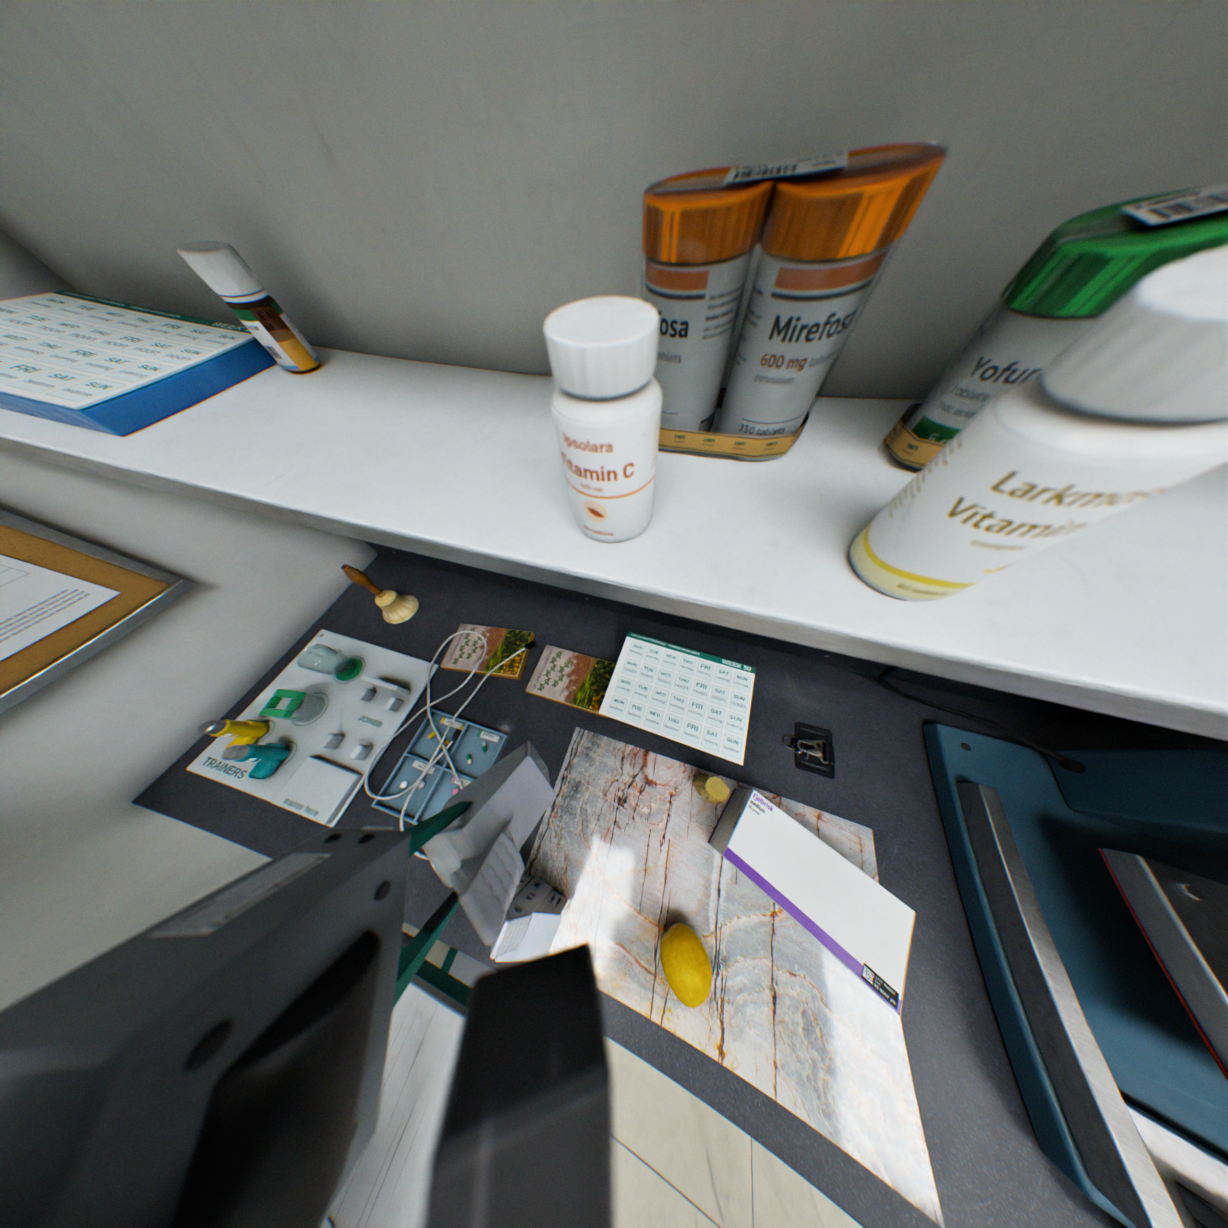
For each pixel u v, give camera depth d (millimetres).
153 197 310
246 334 332
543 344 289
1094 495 100
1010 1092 360
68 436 278
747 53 167
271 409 298
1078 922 393
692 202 138
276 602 644
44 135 307
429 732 567
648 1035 380
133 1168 84
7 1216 77
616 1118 911
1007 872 389
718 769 510
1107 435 93
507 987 72
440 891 456
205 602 558
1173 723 141
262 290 295
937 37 157
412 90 208
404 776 533
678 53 172
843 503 195
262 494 235
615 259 230
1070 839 427
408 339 326
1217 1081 350
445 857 208
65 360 300
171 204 309
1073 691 141
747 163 187
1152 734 491
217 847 674
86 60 260
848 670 579
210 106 250
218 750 574
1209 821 360
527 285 258
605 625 661
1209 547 162
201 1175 91
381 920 135
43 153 319
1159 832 407
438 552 214
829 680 572
